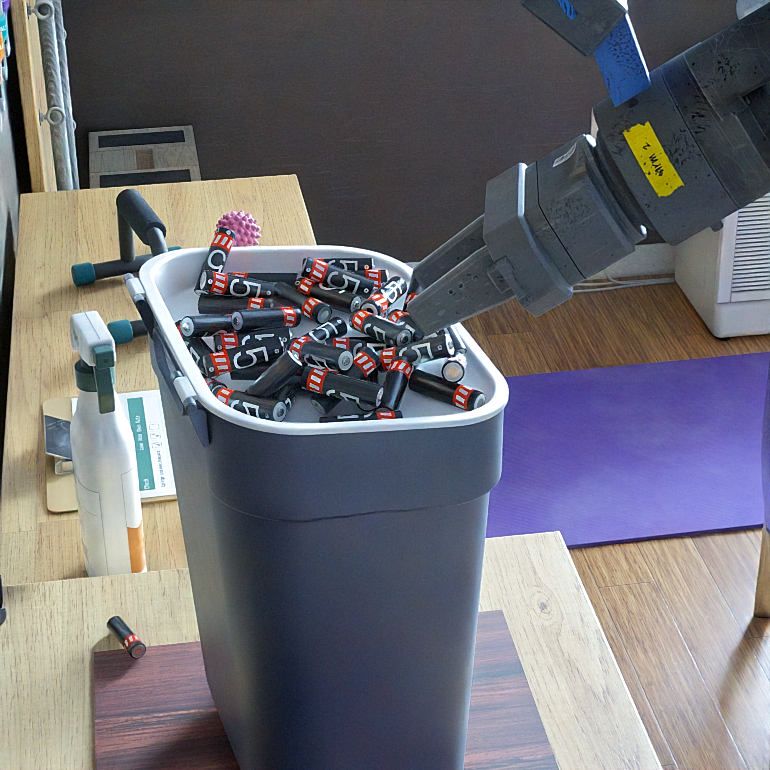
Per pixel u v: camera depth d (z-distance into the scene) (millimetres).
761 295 3650
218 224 2216
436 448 1032
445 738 1160
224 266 1194
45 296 2135
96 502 1542
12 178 2519
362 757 1138
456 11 3637
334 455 1010
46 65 2613
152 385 1938
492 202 963
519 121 3780
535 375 3573
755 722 2644
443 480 1045
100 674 1367
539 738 1296
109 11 3524
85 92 3598
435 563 1078
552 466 3268
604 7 876
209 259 1188
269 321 1130
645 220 931
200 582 1201
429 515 1057
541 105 3770
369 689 1111
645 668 2760
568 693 1344
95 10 3518
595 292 3925
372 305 1124
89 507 1551
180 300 1192
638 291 3927
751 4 916
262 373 1083
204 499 1086
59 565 1639
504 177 989
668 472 3245
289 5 3576
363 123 3726
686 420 3409
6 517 1711
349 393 1031
